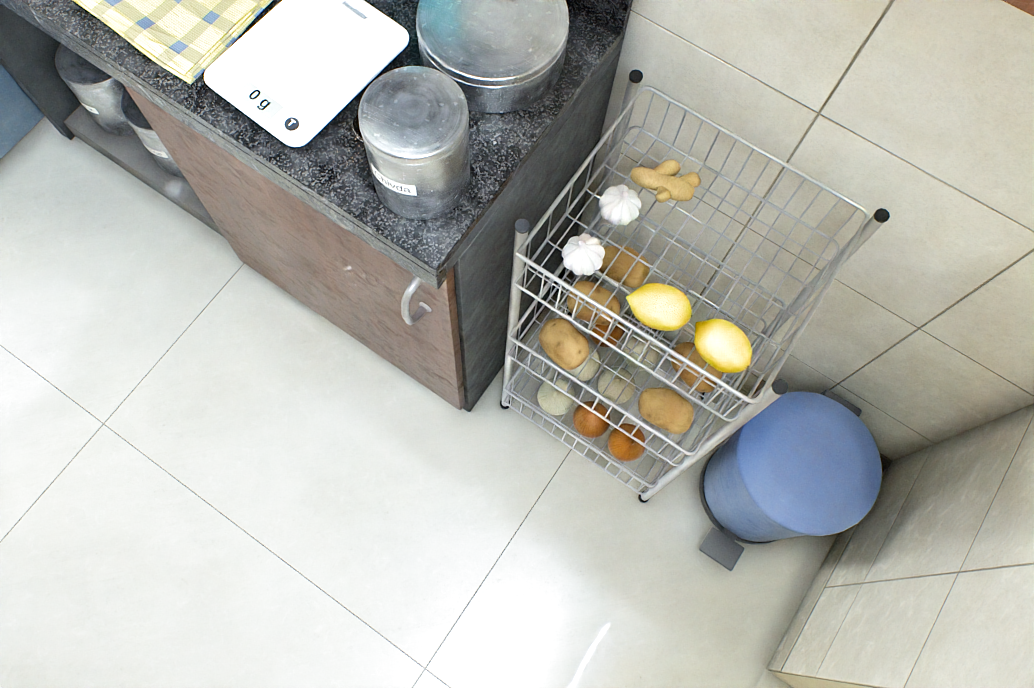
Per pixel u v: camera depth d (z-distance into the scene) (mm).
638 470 1699
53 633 1577
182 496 1668
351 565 1627
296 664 1565
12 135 1874
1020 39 777
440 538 1647
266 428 1718
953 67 843
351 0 1056
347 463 1695
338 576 1620
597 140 1310
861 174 1045
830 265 1091
